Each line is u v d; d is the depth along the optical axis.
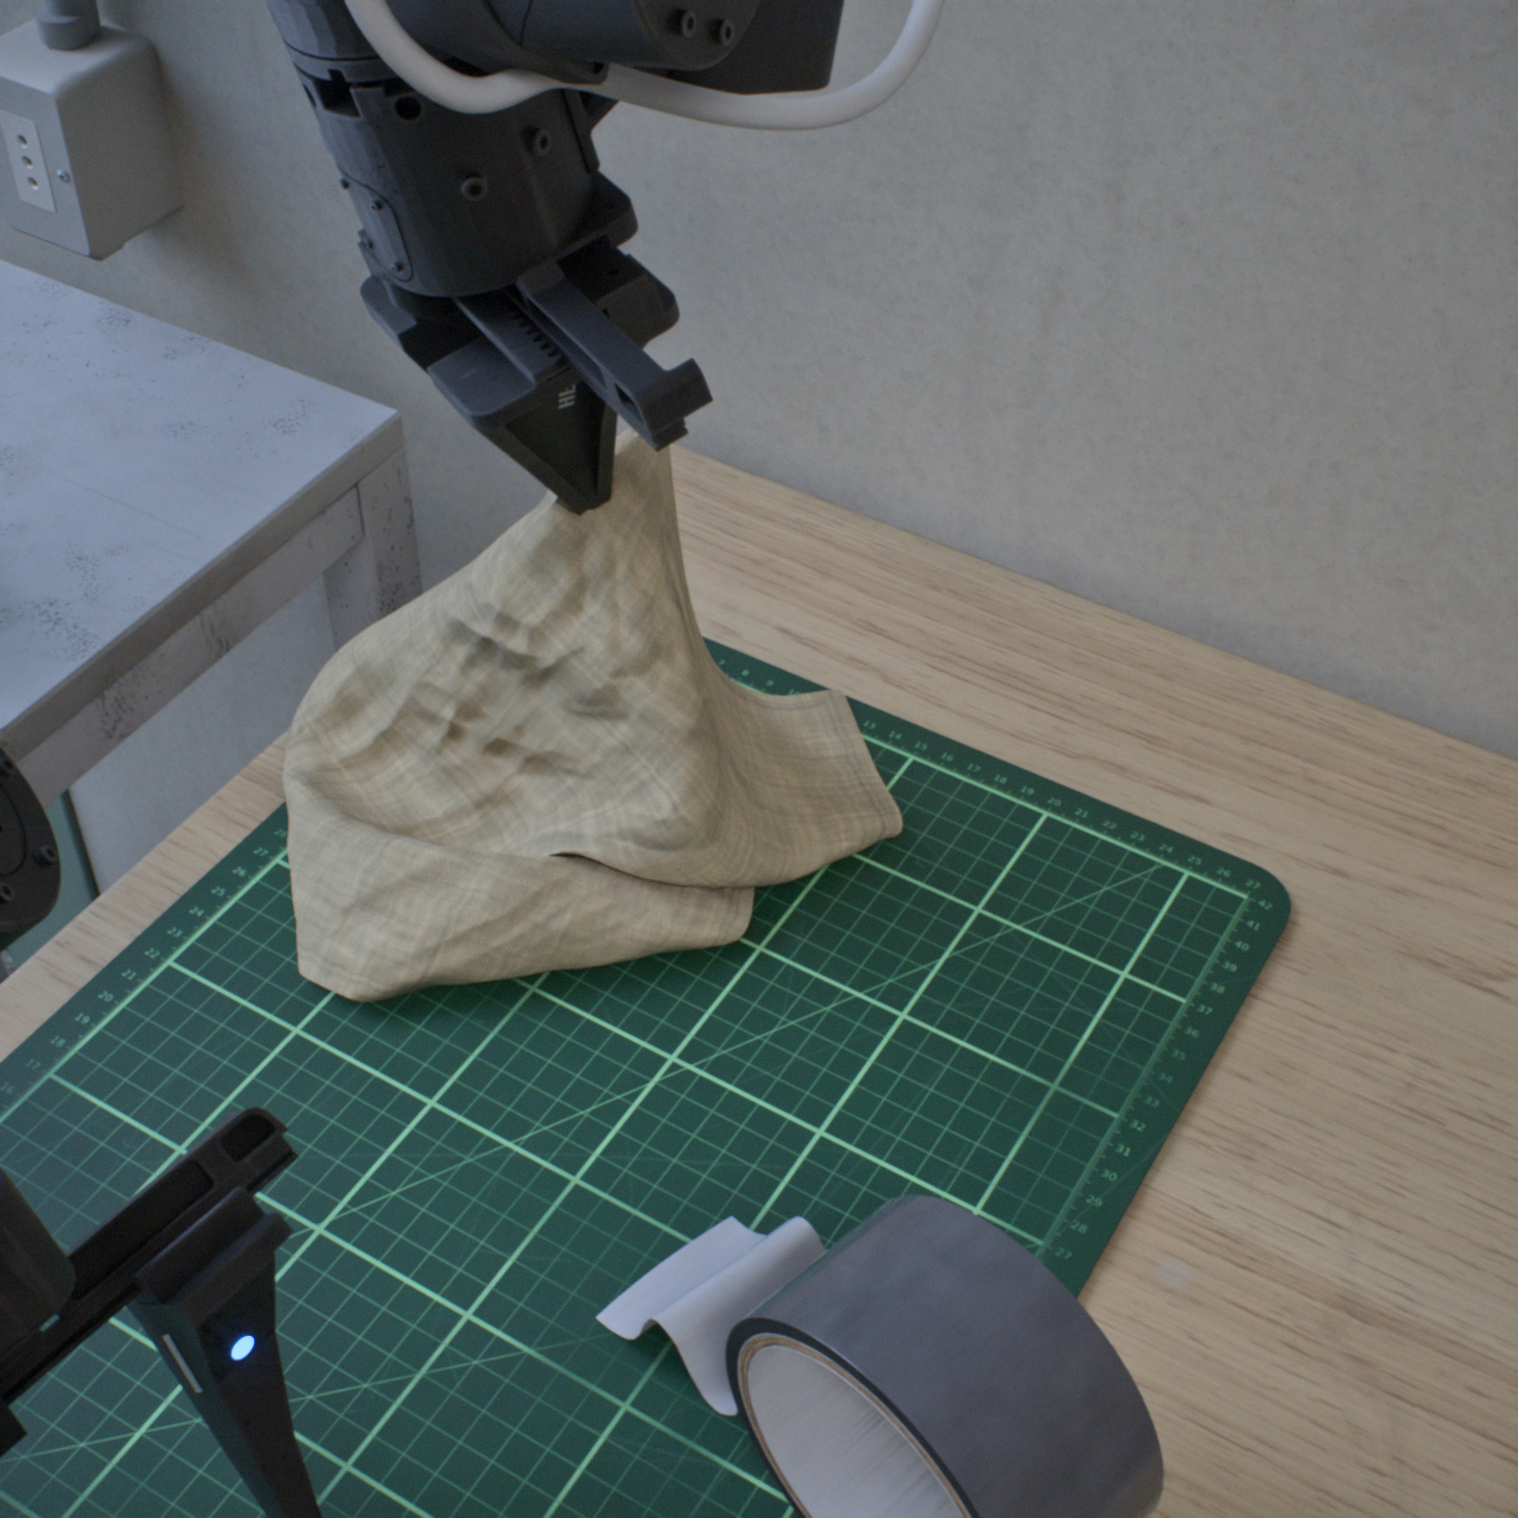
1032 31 0.660
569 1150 0.590
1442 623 0.713
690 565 0.783
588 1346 0.547
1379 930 0.659
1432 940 0.657
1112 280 0.700
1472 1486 0.527
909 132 0.707
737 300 0.792
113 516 0.752
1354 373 0.673
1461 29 0.590
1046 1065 0.615
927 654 0.750
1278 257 0.663
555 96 0.492
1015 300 0.725
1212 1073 0.618
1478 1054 0.625
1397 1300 0.564
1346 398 0.680
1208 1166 0.594
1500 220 0.617
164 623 0.723
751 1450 0.527
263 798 0.692
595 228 0.509
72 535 0.744
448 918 0.617
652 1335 0.549
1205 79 0.639
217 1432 0.471
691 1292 0.525
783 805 0.674
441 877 0.621
